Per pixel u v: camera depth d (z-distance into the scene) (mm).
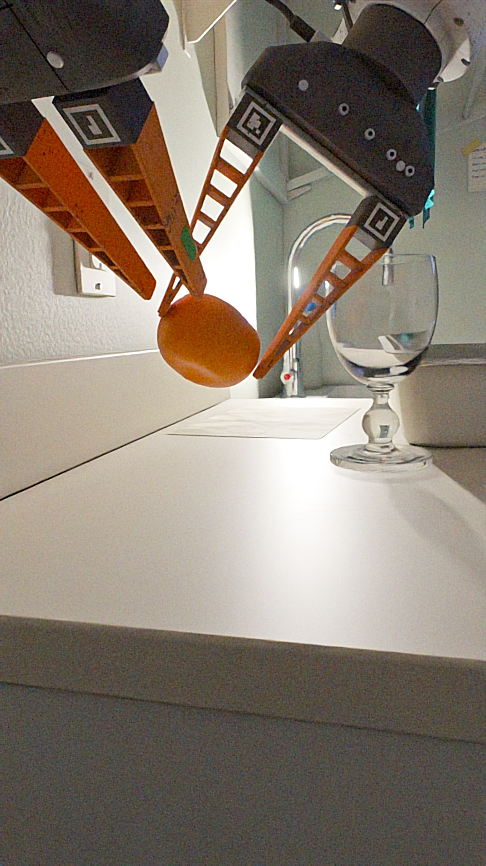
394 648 206
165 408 694
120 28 199
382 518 345
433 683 200
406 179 376
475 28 347
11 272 444
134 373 611
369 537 315
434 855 215
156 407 668
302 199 1466
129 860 248
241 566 282
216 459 517
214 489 420
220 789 232
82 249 533
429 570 271
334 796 221
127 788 242
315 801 223
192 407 786
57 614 239
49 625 233
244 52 1073
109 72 211
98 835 250
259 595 250
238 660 216
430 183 382
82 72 213
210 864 239
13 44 210
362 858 222
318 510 364
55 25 199
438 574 266
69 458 491
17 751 252
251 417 752
